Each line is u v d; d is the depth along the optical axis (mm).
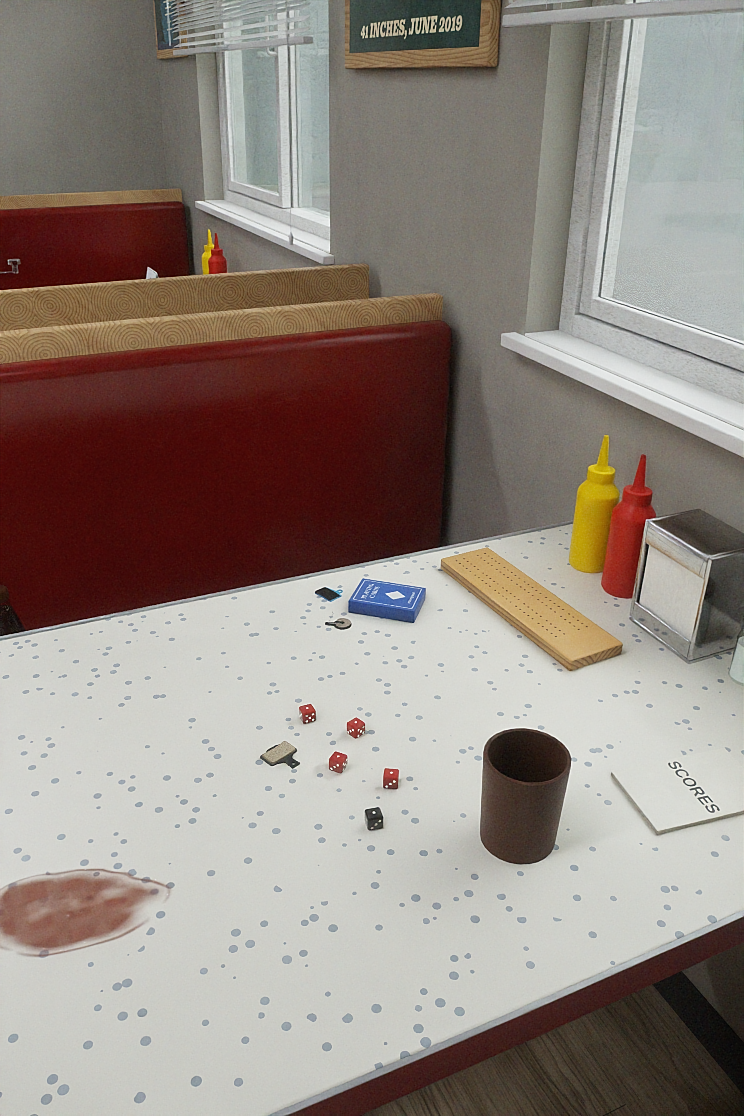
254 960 743
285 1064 663
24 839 857
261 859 840
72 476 1557
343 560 1872
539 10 1372
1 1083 644
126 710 1035
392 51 1767
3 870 822
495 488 1767
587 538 1312
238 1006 705
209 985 721
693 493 1270
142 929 768
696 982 1466
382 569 1341
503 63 1482
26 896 795
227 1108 632
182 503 1666
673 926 777
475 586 1267
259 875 823
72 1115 625
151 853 844
